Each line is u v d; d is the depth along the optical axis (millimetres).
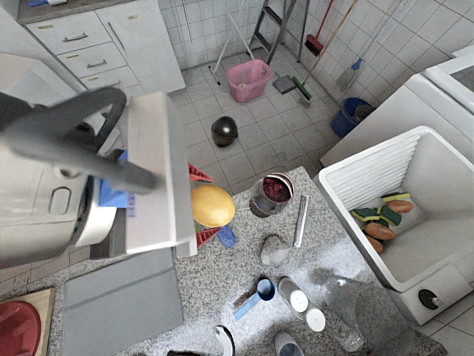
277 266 472
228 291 450
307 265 473
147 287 451
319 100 1873
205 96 1913
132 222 72
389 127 894
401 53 1207
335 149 1310
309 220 521
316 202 543
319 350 402
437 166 676
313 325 351
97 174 50
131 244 69
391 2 1154
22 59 1020
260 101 1876
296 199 547
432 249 546
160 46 1399
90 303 438
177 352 403
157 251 477
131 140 85
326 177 624
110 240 118
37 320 412
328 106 1838
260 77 1880
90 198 109
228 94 1922
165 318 422
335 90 1821
